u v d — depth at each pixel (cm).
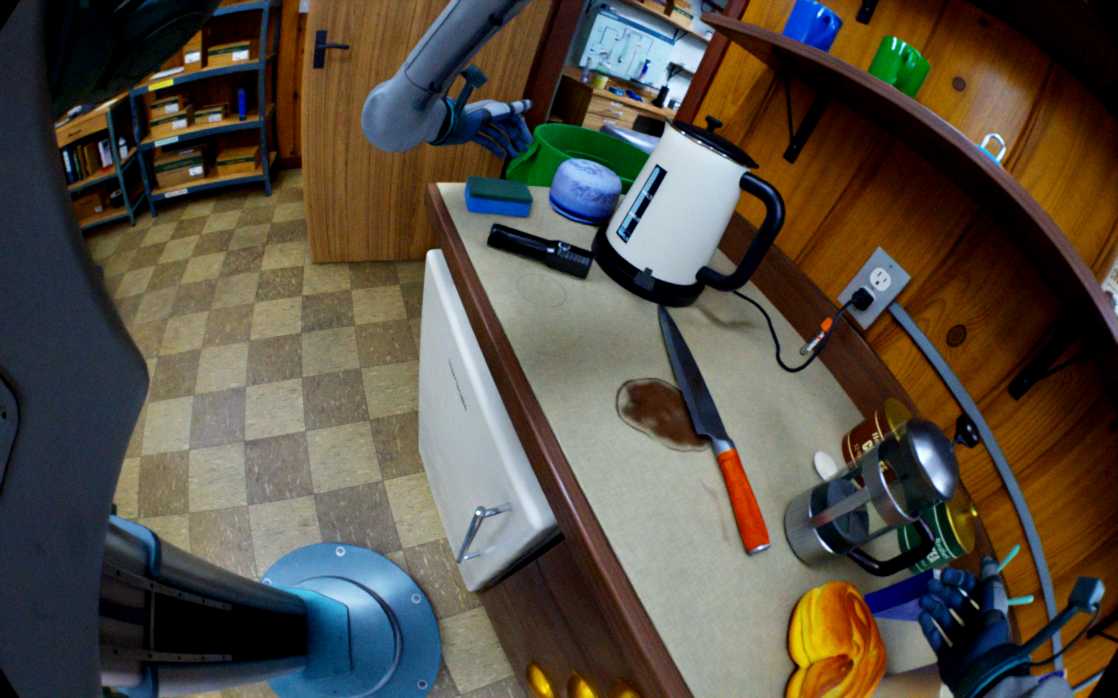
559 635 40.2
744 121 60.1
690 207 41.1
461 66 28.0
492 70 119.0
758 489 33.4
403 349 142.0
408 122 32.8
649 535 27.4
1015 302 24.9
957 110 25.3
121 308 100.2
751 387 43.9
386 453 112.6
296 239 165.0
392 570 85.7
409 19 92.7
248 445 95.9
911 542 30.5
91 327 5.7
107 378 6.6
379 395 125.6
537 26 109.0
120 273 109.6
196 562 28.3
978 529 28.0
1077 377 15.1
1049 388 20.0
